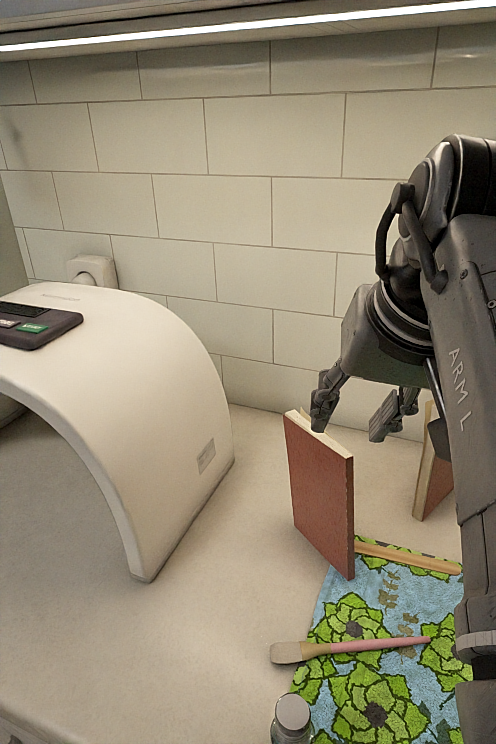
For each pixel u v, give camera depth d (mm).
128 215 811
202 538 634
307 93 623
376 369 336
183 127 706
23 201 885
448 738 426
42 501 703
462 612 147
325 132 636
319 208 684
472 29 531
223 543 626
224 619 534
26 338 535
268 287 772
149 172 760
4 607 556
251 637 515
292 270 743
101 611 547
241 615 538
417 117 588
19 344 536
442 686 463
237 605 549
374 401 792
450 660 484
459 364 194
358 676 474
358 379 785
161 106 705
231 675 482
